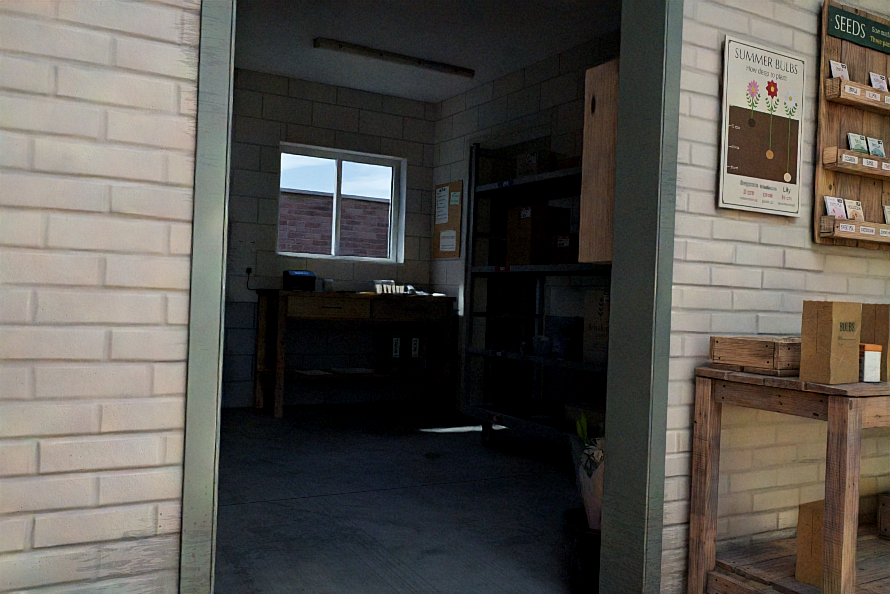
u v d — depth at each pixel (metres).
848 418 1.656
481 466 4.109
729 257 2.109
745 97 2.098
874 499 2.469
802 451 2.287
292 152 6.104
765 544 2.159
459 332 6.101
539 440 4.938
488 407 4.825
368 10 4.477
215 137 1.410
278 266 5.940
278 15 4.616
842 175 2.302
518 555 2.704
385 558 2.620
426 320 5.984
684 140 2.020
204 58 1.397
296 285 5.627
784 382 1.786
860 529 2.345
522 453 4.499
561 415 4.582
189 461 1.399
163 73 1.373
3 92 1.254
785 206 2.191
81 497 1.323
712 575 1.974
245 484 3.538
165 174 1.380
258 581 2.369
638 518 1.984
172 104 1.384
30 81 1.270
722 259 2.096
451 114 6.348
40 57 1.280
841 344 1.721
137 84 1.352
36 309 1.284
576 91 4.947
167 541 1.395
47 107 1.284
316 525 2.959
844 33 2.284
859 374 1.788
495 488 3.645
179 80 1.389
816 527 1.847
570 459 4.382
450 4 4.336
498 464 4.175
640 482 1.982
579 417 4.236
